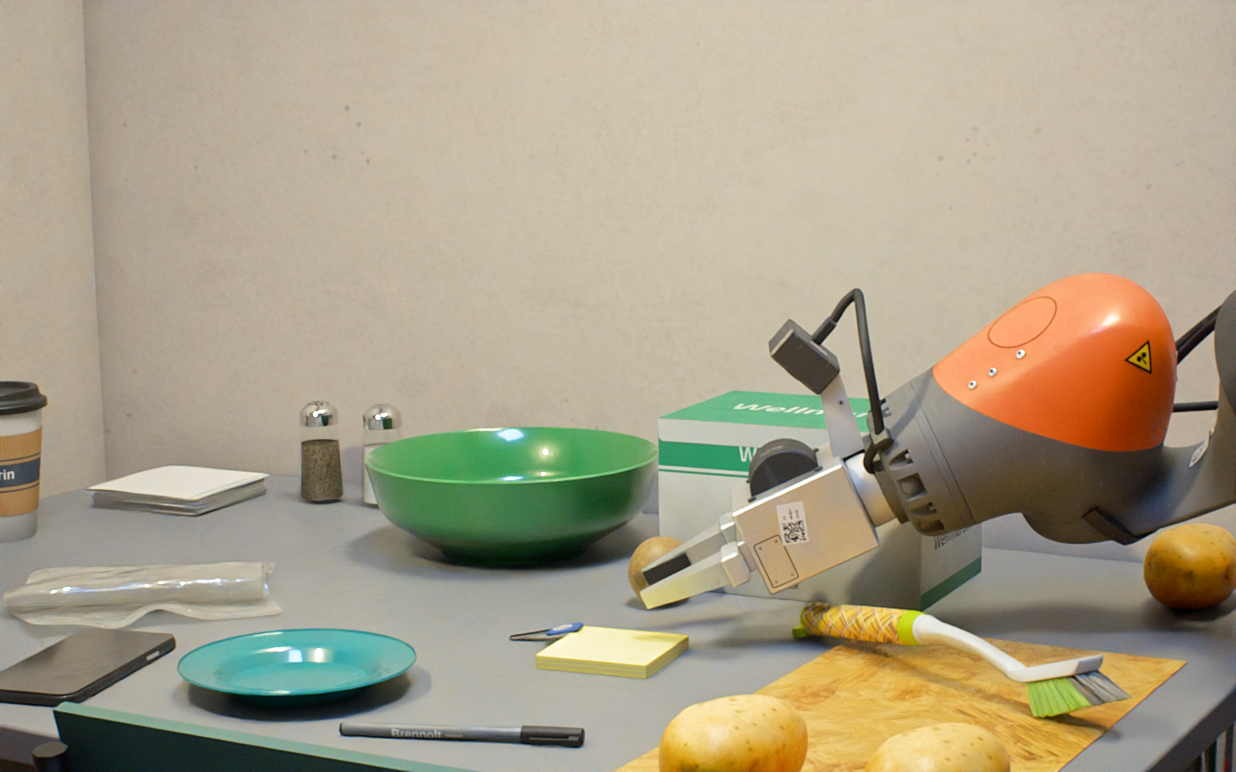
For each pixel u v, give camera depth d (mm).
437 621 1625
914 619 1460
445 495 1732
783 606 1646
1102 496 1492
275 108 2101
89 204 2231
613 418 1970
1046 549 1789
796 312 1867
